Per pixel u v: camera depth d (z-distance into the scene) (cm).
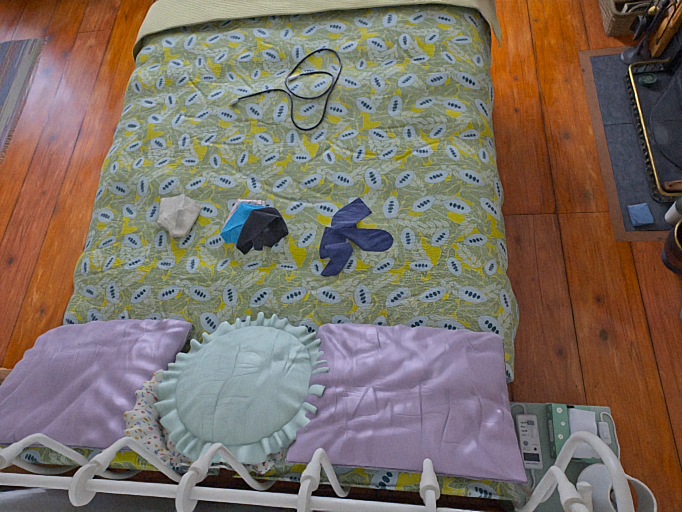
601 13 256.7
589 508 74.4
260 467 109.4
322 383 113.5
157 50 200.2
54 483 83.2
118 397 118.2
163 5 211.5
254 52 187.2
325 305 139.5
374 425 103.4
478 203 147.9
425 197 149.0
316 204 153.4
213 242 154.5
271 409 111.6
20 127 306.7
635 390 182.3
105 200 175.1
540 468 136.4
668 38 229.0
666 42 231.2
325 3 187.9
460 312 133.9
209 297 147.0
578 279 202.8
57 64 325.5
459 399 105.0
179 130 178.0
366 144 160.3
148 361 127.3
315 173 158.4
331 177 156.3
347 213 149.7
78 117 300.9
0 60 337.4
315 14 191.2
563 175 223.5
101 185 179.1
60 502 138.3
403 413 104.2
